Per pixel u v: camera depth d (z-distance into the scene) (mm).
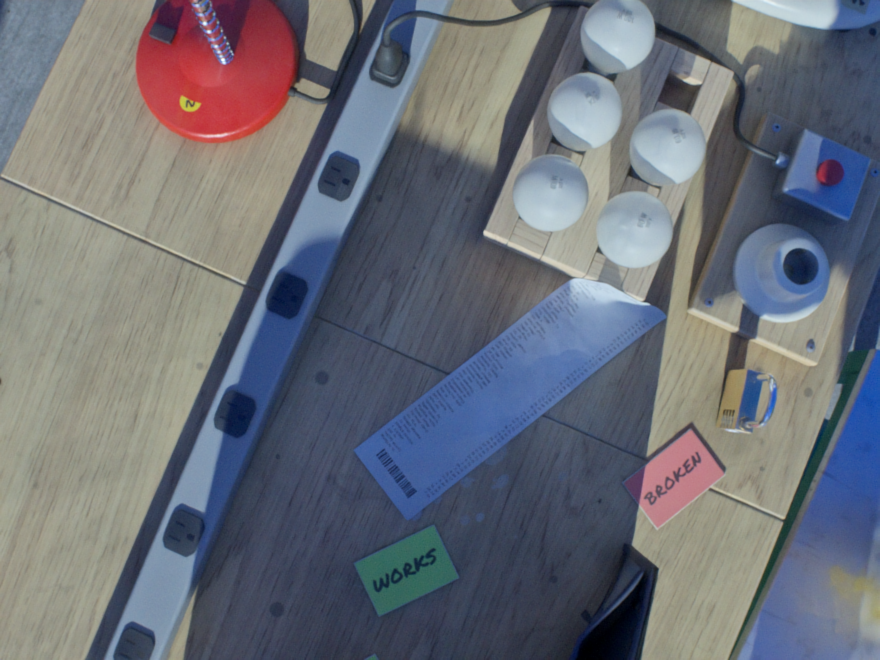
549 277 722
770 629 848
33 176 729
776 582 851
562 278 722
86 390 714
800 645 846
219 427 677
